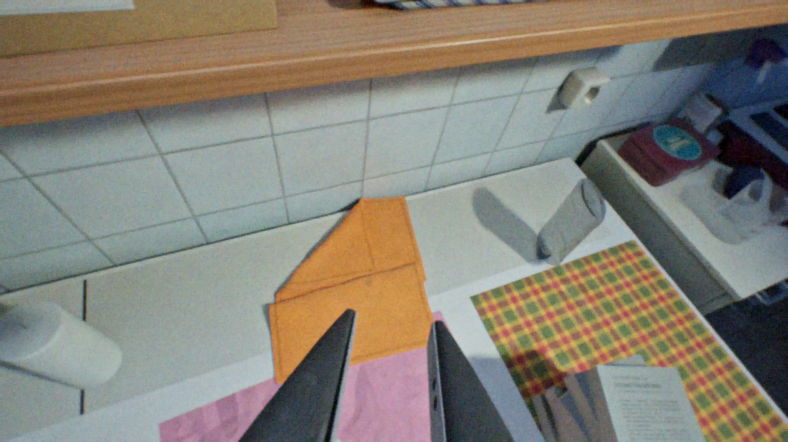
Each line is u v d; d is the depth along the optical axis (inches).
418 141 28.46
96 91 7.71
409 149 28.82
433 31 10.29
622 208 37.21
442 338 6.61
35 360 17.16
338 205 31.14
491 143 32.31
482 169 35.14
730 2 14.11
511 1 11.55
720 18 13.65
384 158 28.56
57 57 7.83
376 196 32.17
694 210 33.61
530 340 26.51
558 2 12.25
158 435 20.75
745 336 68.02
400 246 29.26
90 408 21.01
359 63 9.51
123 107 8.17
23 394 20.97
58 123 17.65
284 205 28.55
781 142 40.81
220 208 26.22
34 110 7.56
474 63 10.95
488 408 5.42
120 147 19.78
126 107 8.20
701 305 33.23
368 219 30.25
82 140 18.72
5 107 7.32
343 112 23.52
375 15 10.36
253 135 22.35
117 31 8.06
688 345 27.87
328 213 31.51
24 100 7.35
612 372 18.82
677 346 27.71
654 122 40.73
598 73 28.48
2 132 17.05
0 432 19.91
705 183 35.82
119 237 24.83
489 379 24.71
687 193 34.73
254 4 8.74
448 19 10.75
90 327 20.17
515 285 28.80
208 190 24.47
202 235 27.76
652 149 33.89
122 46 8.29
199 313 24.63
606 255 31.50
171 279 25.64
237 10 8.69
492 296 28.03
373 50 9.44
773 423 25.46
